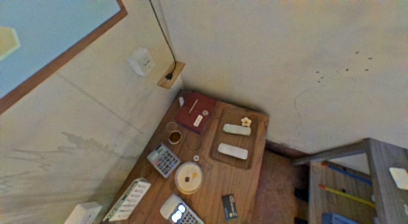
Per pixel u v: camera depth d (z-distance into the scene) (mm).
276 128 940
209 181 602
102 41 349
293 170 1303
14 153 262
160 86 624
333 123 687
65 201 386
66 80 304
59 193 364
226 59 596
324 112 646
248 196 572
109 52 375
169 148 678
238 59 572
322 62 456
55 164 334
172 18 525
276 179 1268
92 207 440
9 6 201
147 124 652
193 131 696
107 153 476
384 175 582
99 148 439
